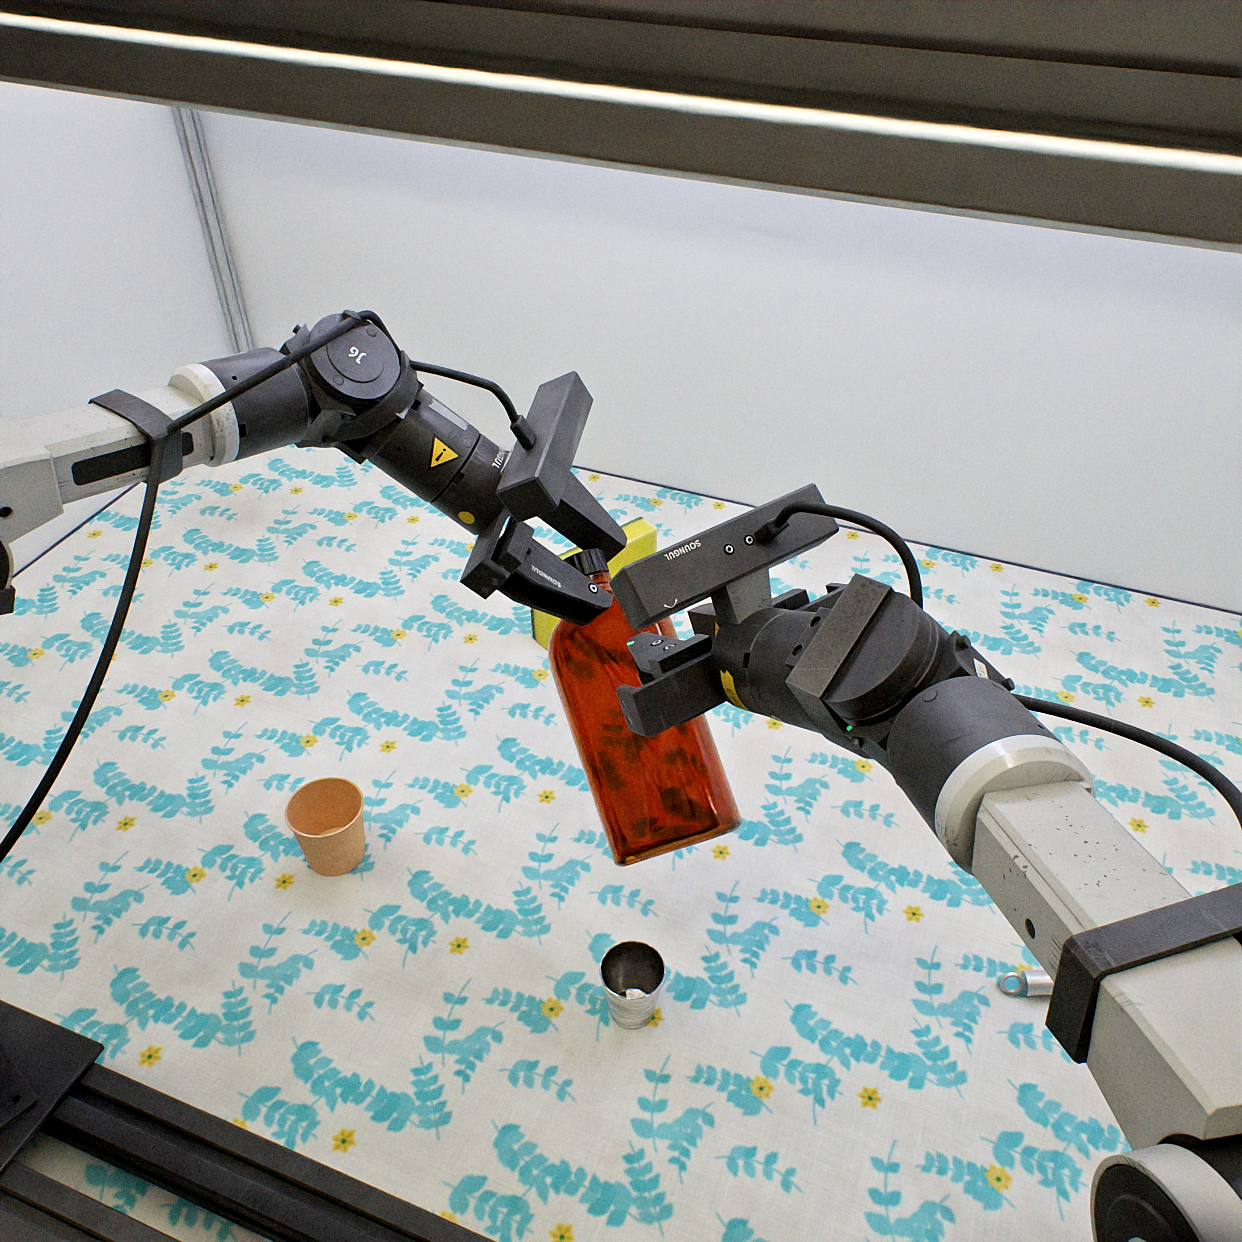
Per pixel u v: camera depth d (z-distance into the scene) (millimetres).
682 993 829
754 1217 710
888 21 87
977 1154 740
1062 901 343
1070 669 1097
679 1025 810
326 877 909
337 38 110
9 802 970
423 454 691
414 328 1343
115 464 587
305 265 1347
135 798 973
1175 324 1015
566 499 767
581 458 1367
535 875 910
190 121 1265
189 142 1278
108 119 1184
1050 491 1160
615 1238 701
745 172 98
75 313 1204
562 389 720
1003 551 1224
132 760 1006
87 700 555
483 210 1210
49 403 1201
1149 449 1094
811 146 95
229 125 1268
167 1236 665
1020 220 92
